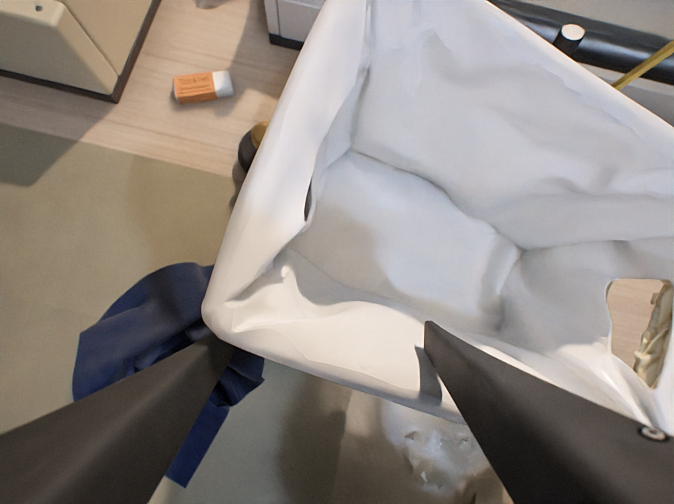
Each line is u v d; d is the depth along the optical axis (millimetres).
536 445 75
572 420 76
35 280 330
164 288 303
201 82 373
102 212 349
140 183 358
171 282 299
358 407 325
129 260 341
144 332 301
